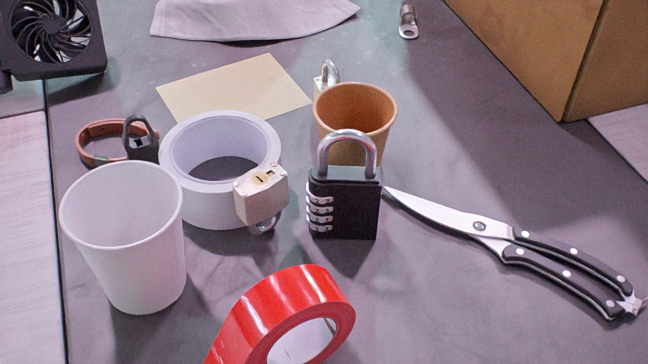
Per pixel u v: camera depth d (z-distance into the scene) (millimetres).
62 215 411
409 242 516
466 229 516
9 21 613
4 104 632
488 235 512
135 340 451
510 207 544
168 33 719
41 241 512
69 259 500
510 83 666
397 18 752
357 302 475
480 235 513
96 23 641
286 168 574
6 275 488
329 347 428
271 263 500
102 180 447
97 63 639
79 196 436
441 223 521
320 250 509
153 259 418
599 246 516
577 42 564
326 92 563
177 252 440
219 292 480
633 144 602
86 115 622
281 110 630
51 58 625
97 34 641
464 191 557
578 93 594
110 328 457
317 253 507
